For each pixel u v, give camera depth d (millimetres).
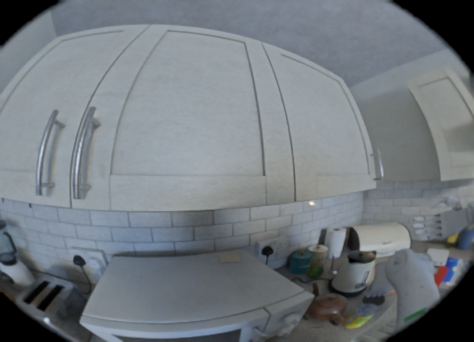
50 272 252
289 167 310
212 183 253
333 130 408
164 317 130
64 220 370
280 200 292
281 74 363
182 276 307
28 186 137
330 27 357
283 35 531
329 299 224
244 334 120
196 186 243
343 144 417
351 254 388
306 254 590
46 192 153
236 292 239
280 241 614
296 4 229
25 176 136
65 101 174
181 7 291
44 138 130
